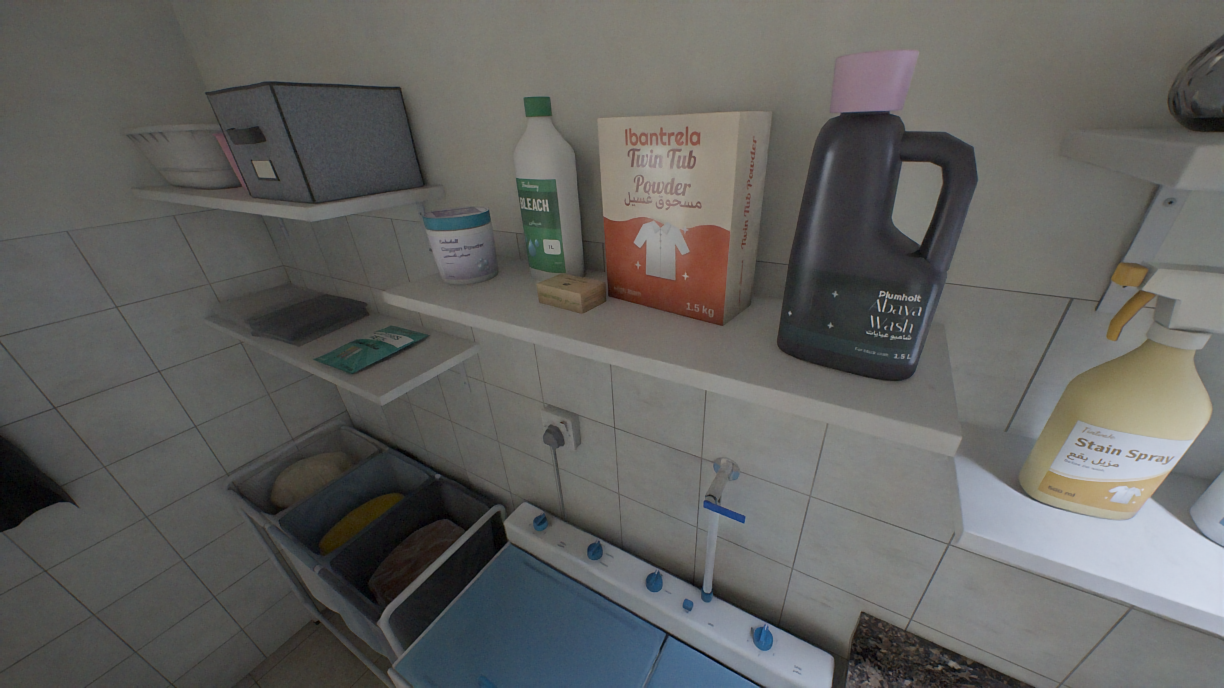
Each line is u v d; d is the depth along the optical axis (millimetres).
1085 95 382
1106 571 367
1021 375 500
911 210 485
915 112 447
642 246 558
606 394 880
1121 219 404
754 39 490
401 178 799
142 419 1198
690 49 528
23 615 1083
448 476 1471
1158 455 369
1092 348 456
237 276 1313
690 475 858
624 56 571
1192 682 549
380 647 1386
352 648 1518
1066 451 401
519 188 643
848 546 735
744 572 903
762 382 415
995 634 664
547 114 595
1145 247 399
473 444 1274
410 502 1311
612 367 837
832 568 775
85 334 1075
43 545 1088
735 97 526
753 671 821
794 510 761
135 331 1150
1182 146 226
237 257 1303
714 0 493
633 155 511
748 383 415
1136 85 365
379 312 1217
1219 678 530
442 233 657
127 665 1282
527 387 1010
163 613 1331
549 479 1140
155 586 1300
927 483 615
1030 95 400
